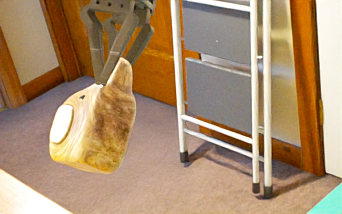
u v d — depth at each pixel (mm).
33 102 2776
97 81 591
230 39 1790
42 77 2814
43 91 2831
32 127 2575
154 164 2186
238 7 1693
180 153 2102
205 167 2117
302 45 1743
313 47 1729
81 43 2784
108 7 564
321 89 1801
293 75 1848
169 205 1971
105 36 2631
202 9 1830
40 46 2773
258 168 1871
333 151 1893
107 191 2093
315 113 1840
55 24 2743
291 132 1981
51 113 2654
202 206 1938
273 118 2009
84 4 2610
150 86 2556
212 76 1899
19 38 2682
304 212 1834
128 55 640
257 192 1898
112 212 1989
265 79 1747
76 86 2844
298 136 1967
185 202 1970
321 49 1726
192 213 1917
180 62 1998
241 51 1775
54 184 2183
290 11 1712
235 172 2063
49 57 2825
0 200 747
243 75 1802
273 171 2033
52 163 2305
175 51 1944
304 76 1796
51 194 2133
